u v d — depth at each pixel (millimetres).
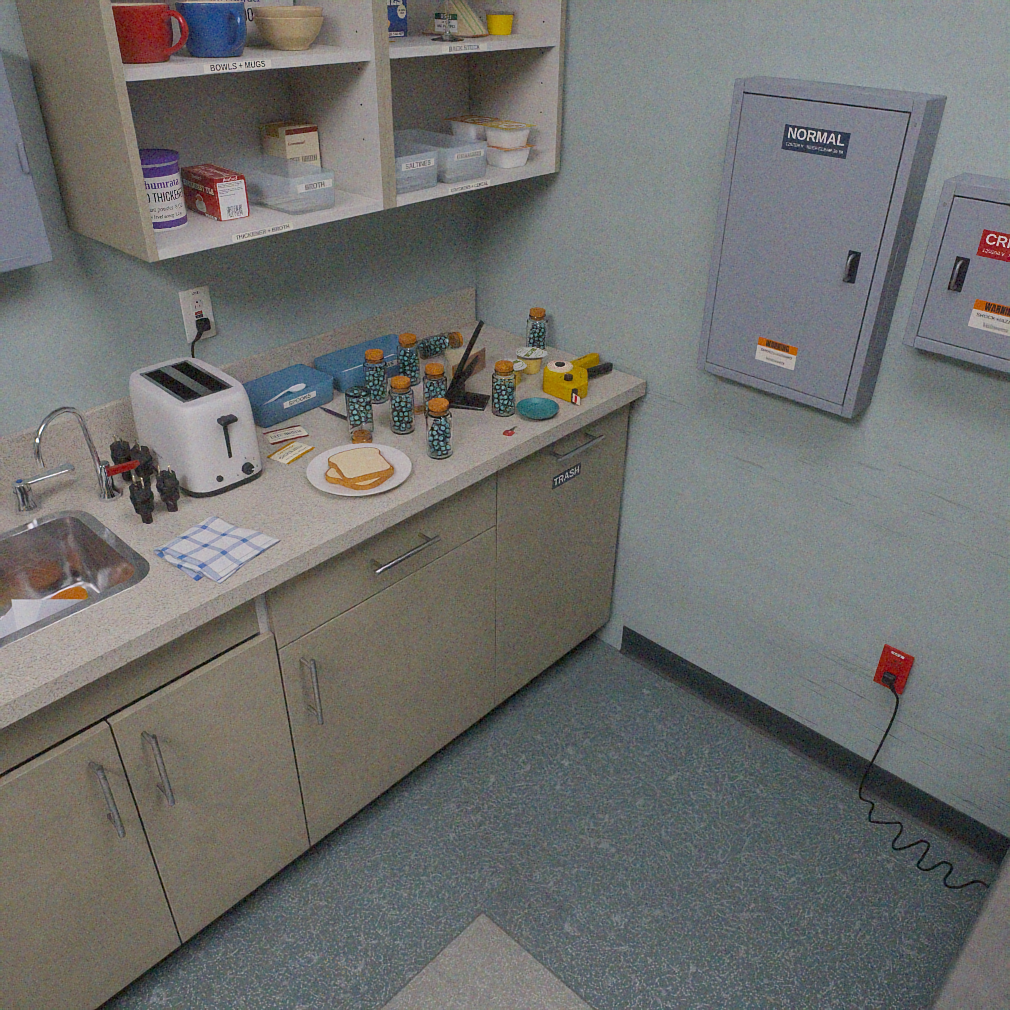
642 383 2191
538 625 2340
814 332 1763
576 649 2704
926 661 1988
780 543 2141
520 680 2380
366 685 1888
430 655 2023
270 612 1606
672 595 2460
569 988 1809
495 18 1972
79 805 1439
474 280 2509
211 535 1573
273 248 1986
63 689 1289
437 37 1914
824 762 2308
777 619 2237
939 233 1531
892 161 1538
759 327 1843
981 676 1908
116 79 1317
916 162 1530
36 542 1616
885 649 2021
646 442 2310
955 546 1836
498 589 2131
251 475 1740
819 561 2083
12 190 1459
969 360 1579
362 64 1664
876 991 1808
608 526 2422
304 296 2098
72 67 1390
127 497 1696
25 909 1435
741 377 1921
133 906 1617
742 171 1736
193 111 1713
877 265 1626
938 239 1536
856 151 1573
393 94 2043
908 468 1842
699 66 1816
